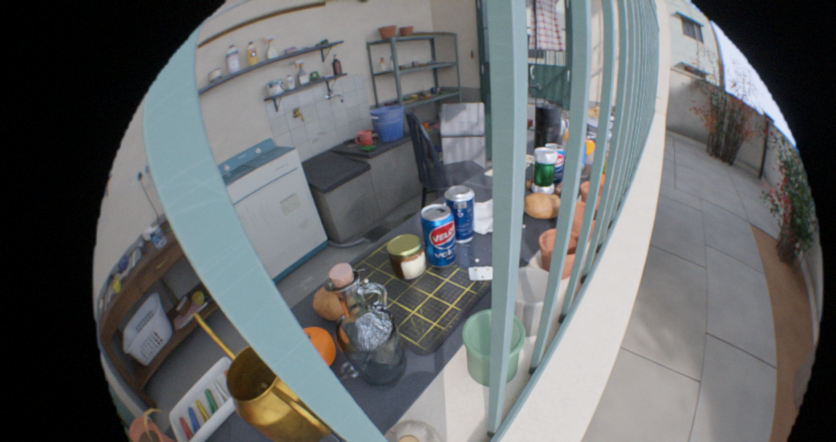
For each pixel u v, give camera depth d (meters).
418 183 2.786
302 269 2.130
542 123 0.970
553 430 0.373
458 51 2.708
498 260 0.165
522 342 0.384
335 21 1.782
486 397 0.419
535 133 1.027
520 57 0.094
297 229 2.003
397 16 2.220
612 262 0.614
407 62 2.642
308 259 2.217
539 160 0.754
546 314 0.340
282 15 1.367
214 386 0.418
